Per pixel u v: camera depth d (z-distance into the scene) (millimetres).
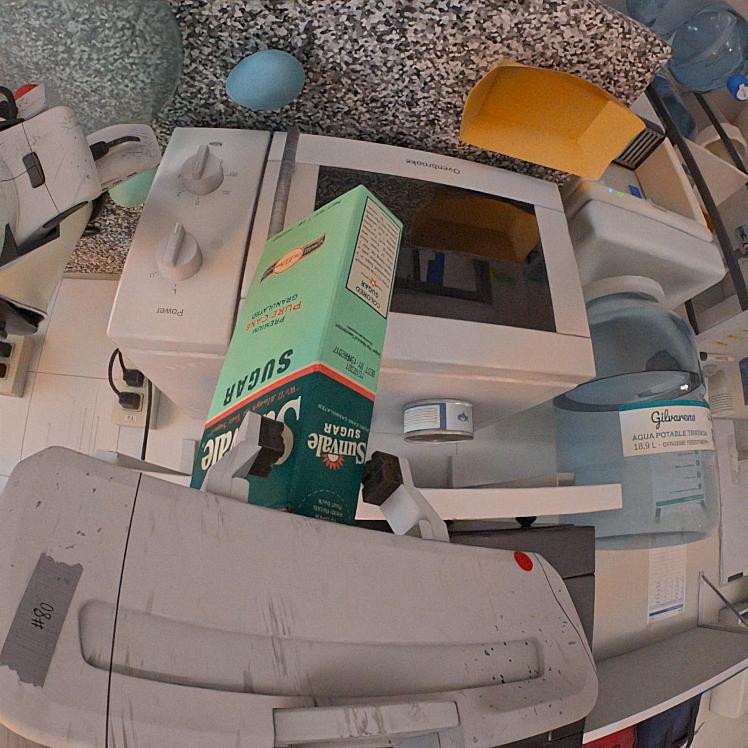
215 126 409
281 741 72
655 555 770
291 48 321
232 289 343
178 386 450
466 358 365
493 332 378
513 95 363
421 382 412
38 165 179
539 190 452
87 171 197
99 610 73
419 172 422
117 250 636
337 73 351
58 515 80
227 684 76
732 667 480
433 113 398
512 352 376
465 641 114
